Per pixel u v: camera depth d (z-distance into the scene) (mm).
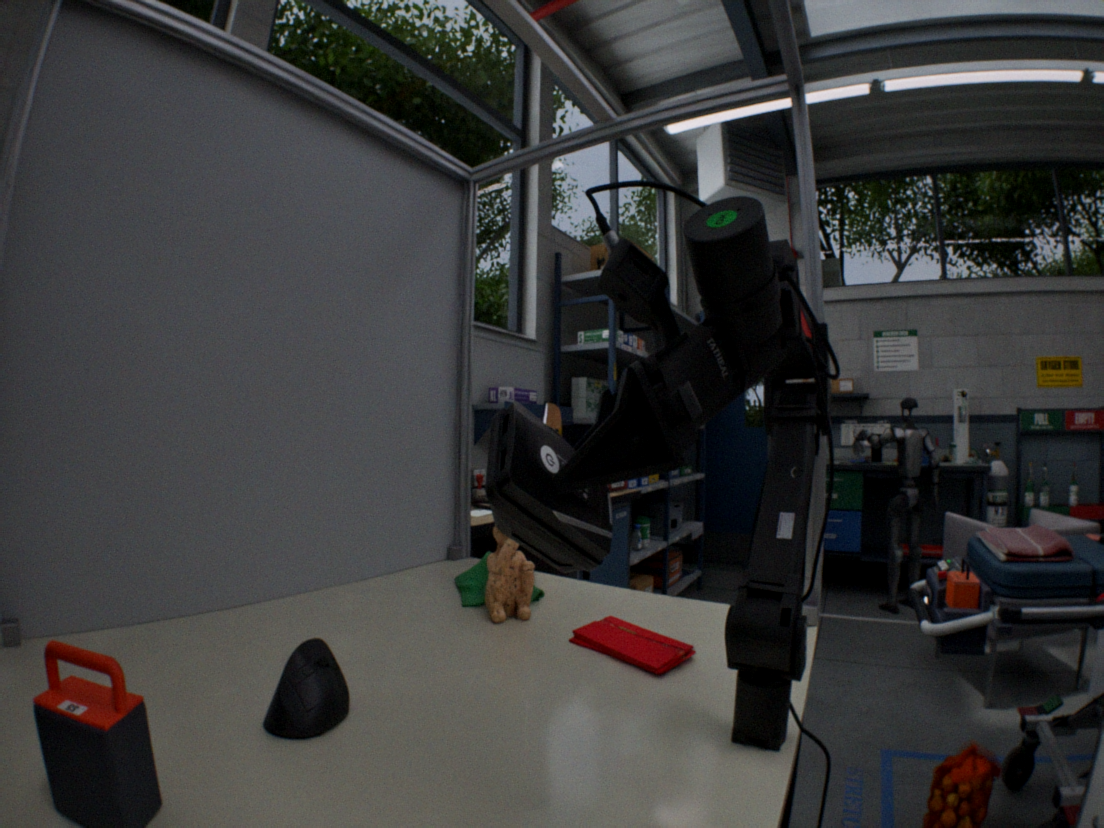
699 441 4976
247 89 764
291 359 875
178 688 475
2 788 210
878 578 3895
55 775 228
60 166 494
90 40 501
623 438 330
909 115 3482
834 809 1399
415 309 1148
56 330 512
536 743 481
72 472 534
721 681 603
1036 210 6365
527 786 411
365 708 520
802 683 573
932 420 3677
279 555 845
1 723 277
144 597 623
